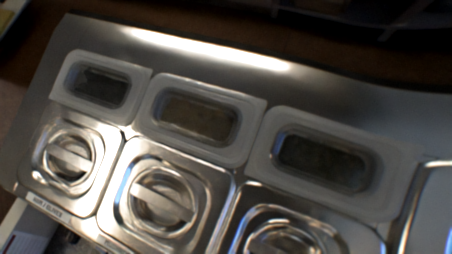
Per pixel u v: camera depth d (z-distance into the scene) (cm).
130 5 241.3
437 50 160.7
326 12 169.6
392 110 36.3
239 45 47.7
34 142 55.0
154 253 42.5
